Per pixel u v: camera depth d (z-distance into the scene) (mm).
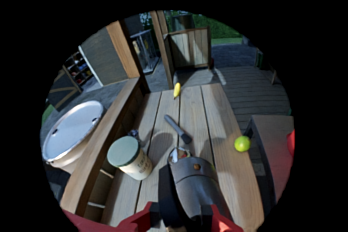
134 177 381
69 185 323
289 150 411
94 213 365
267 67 2109
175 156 358
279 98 1597
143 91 838
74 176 341
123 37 555
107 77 3408
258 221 245
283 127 491
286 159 399
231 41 4124
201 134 467
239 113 1596
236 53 3111
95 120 754
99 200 398
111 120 487
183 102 630
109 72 3269
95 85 4050
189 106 597
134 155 300
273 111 1471
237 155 377
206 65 2563
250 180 318
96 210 376
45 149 727
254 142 1268
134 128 588
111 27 502
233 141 413
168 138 494
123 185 405
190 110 575
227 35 4564
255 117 572
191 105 598
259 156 1155
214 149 412
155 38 5094
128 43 593
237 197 300
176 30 2220
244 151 379
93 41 2504
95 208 374
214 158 392
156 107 659
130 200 365
